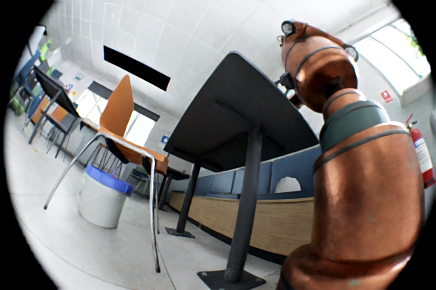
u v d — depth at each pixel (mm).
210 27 1587
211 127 716
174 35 1747
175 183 3387
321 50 330
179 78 2668
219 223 1002
